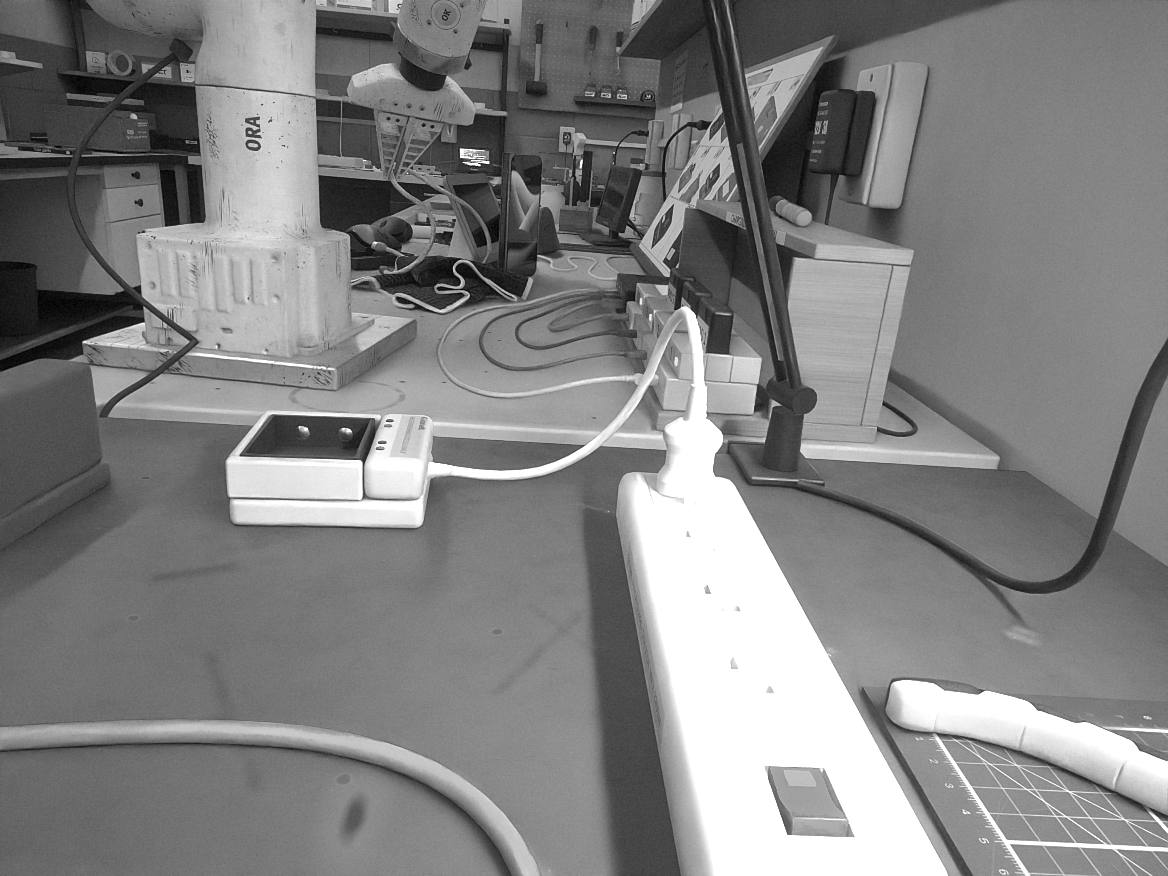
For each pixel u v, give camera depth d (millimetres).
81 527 358
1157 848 229
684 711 224
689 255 930
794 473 470
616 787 237
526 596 332
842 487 473
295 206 599
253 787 227
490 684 277
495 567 352
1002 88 585
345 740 237
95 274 3136
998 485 496
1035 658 319
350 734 240
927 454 545
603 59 3980
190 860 204
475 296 909
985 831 229
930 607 350
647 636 272
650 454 499
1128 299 448
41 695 256
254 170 577
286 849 209
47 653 275
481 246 1125
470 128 4087
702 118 1722
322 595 321
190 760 235
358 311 823
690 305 610
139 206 3289
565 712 266
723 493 370
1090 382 473
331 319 616
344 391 570
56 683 262
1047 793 245
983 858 220
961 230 628
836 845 184
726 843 182
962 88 641
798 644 258
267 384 571
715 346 539
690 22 1724
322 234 627
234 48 550
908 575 376
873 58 822
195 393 541
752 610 275
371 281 918
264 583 326
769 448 471
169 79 3827
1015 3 577
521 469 460
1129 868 222
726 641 256
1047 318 516
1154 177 435
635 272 1248
